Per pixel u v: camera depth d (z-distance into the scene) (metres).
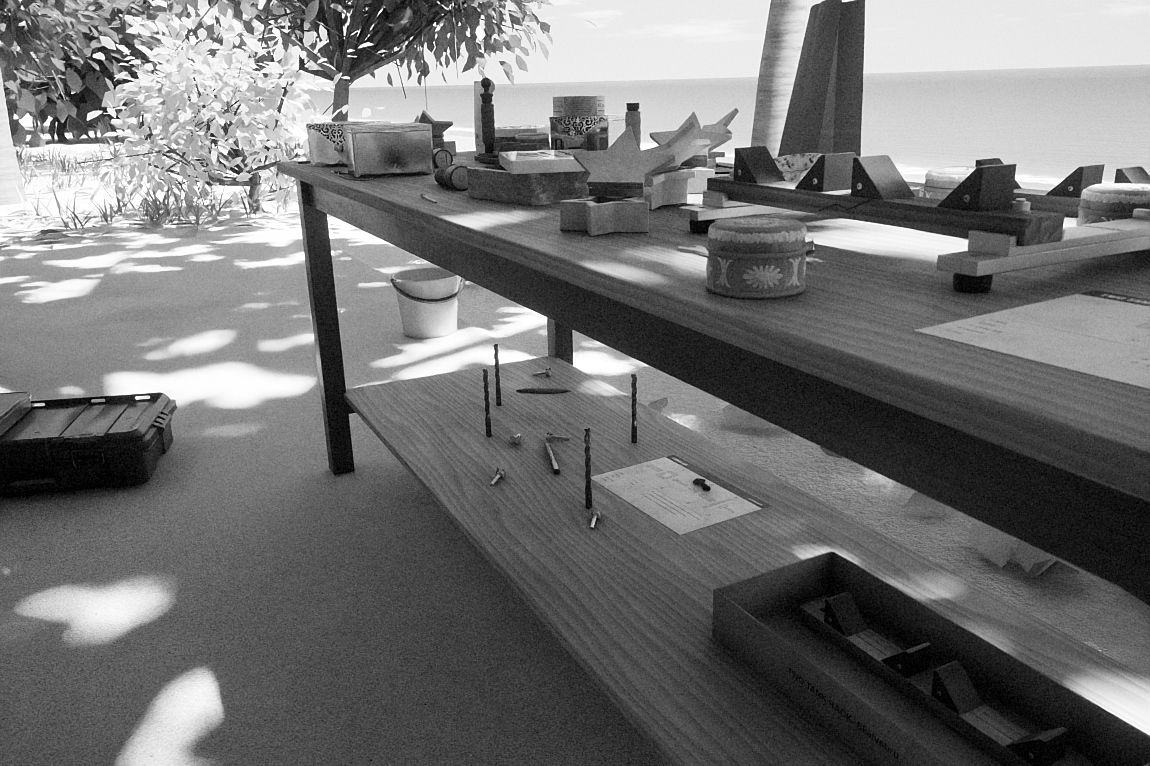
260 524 2.188
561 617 1.370
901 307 0.706
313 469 2.495
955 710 1.108
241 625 1.778
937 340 0.617
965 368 0.557
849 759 1.073
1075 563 0.529
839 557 1.374
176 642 1.730
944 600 1.390
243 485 2.406
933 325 0.653
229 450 2.642
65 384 3.283
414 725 1.487
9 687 1.615
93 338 3.889
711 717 1.149
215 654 1.689
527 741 1.444
